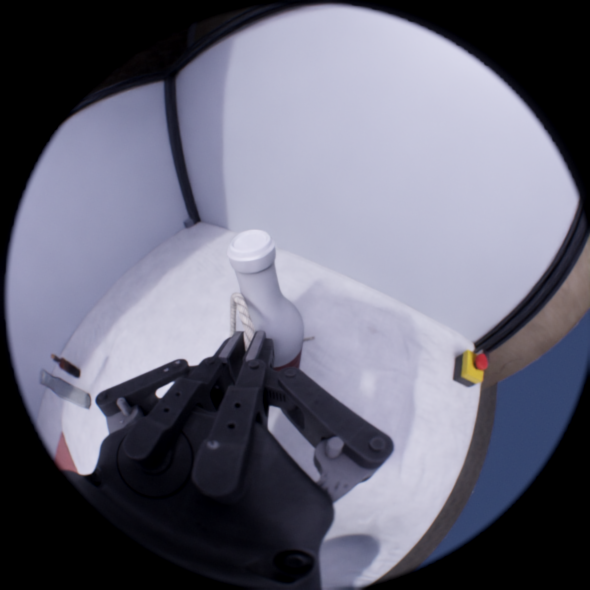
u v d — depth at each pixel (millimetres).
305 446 235
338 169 300
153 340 346
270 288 135
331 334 381
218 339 365
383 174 259
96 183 225
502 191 123
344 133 235
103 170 223
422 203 253
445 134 134
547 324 168
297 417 71
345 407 55
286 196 418
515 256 163
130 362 296
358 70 111
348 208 355
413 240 315
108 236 379
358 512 135
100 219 315
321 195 367
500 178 111
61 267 202
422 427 236
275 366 200
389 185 268
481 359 240
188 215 697
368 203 321
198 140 389
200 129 349
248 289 129
